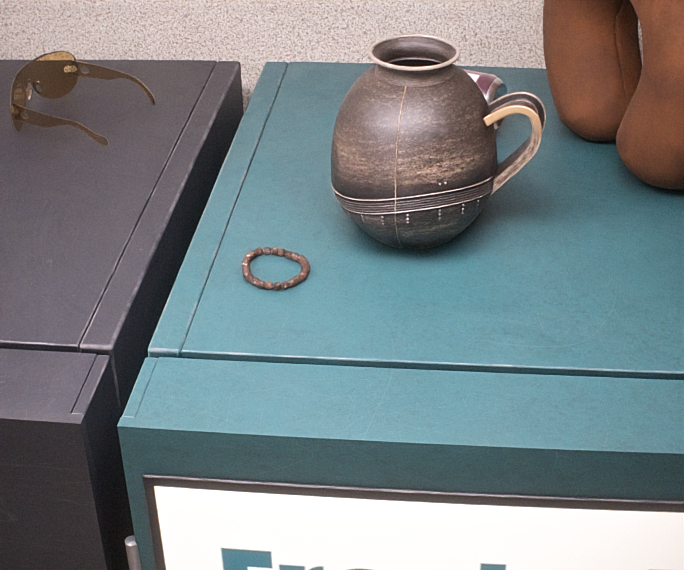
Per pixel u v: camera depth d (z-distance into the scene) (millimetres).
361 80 1212
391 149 1167
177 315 1164
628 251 1238
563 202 1320
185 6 1680
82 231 1294
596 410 1042
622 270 1210
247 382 1086
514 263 1224
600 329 1130
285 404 1060
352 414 1047
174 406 1061
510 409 1047
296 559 1088
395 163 1168
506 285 1193
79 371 1103
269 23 1680
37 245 1273
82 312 1172
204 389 1079
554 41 1392
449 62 1174
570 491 1025
